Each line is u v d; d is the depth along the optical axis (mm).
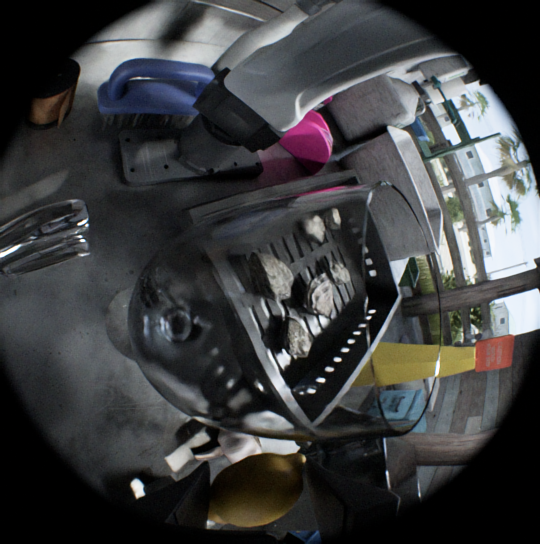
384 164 483
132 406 187
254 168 343
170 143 260
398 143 717
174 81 247
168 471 183
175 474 186
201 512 81
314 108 467
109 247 208
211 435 229
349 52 90
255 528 961
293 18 229
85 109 198
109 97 186
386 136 452
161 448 189
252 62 128
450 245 2419
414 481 793
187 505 70
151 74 182
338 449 995
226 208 221
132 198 232
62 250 172
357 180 429
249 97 155
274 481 99
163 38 281
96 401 165
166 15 225
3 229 86
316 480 97
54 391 140
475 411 1594
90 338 179
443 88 775
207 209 208
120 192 223
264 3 360
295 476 106
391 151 458
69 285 175
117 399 179
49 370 143
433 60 565
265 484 97
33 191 156
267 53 116
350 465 870
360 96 522
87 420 152
